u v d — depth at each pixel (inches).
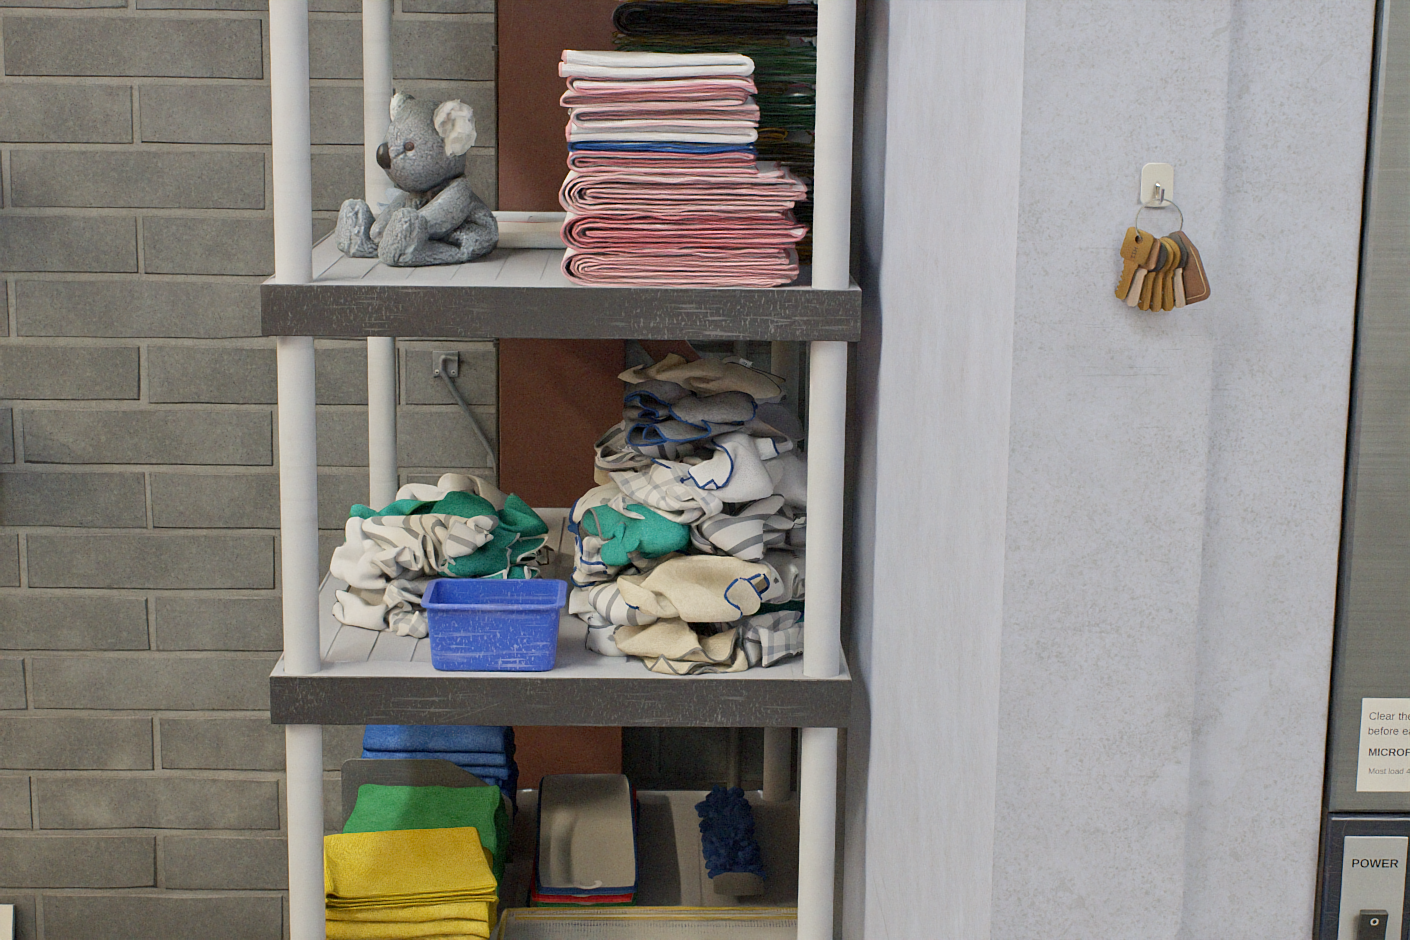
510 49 138.64
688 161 100.67
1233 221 65.22
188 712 152.43
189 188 145.78
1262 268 65.49
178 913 154.95
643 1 107.28
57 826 153.66
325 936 107.38
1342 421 66.38
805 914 106.99
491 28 144.19
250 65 144.35
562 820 130.89
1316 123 64.73
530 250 114.85
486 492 129.58
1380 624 67.11
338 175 145.77
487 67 144.65
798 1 123.25
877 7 105.44
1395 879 68.35
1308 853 68.88
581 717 104.29
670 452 108.64
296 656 104.01
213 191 145.84
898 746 94.05
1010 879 68.40
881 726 100.91
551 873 123.06
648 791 141.42
